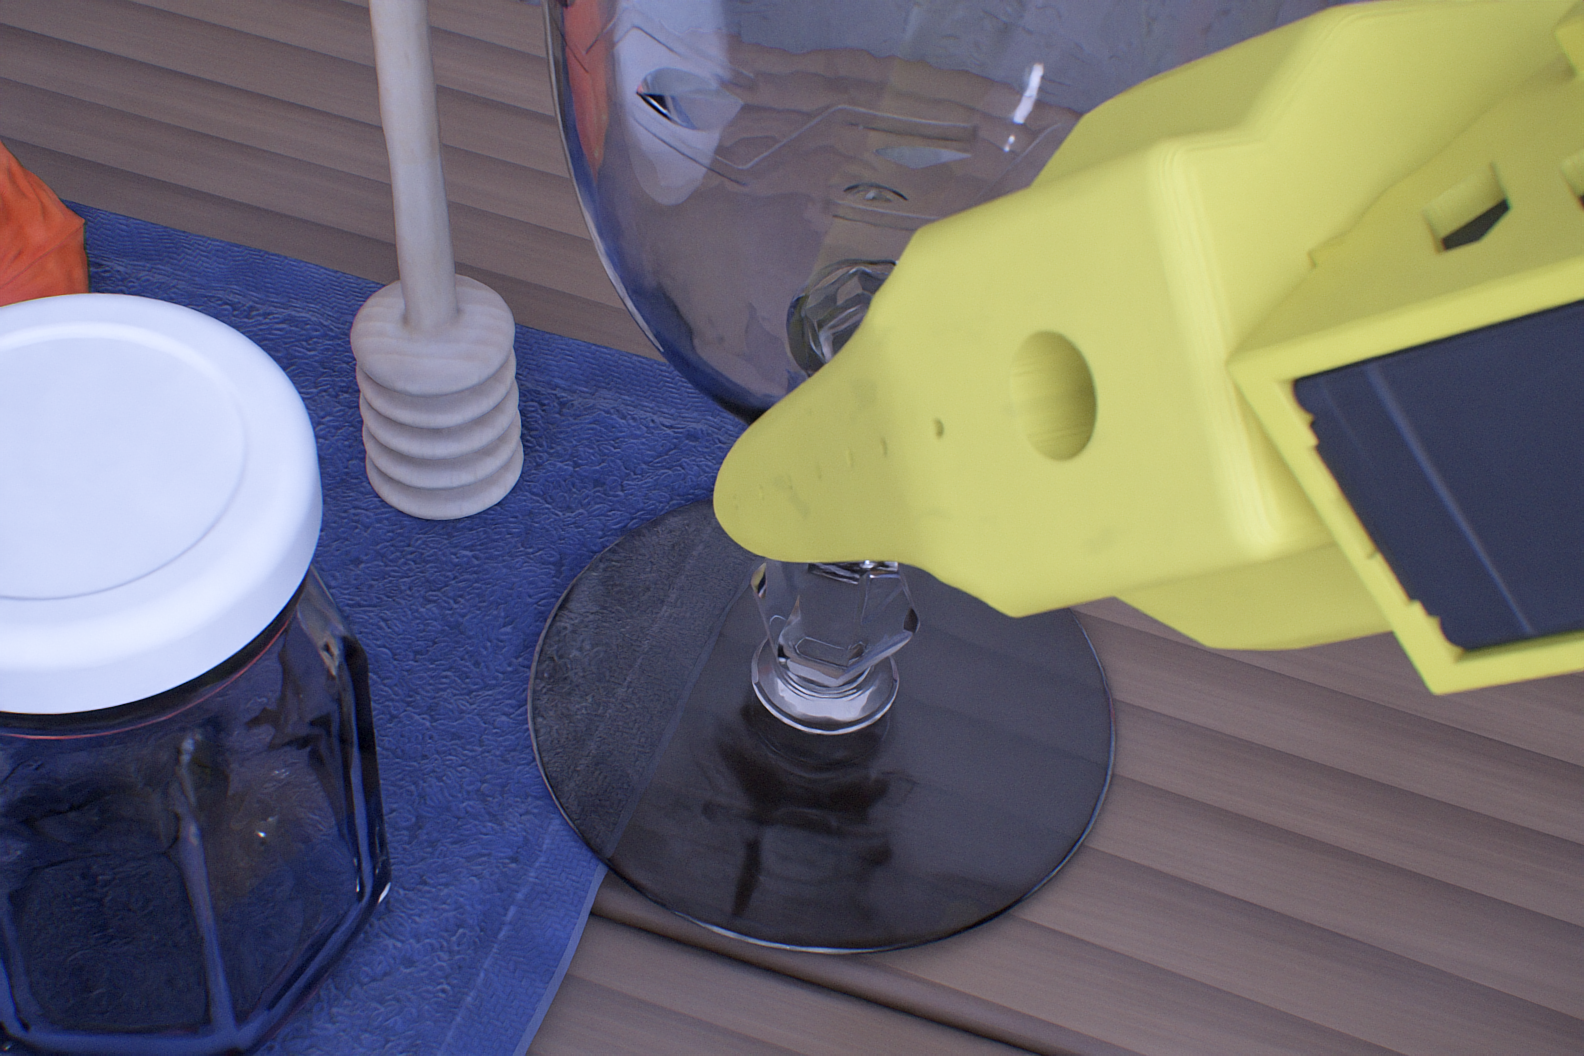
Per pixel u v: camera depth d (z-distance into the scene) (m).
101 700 0.353
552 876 0.429
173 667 0.354
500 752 0.441
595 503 0.469
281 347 0.488
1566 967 0.424
